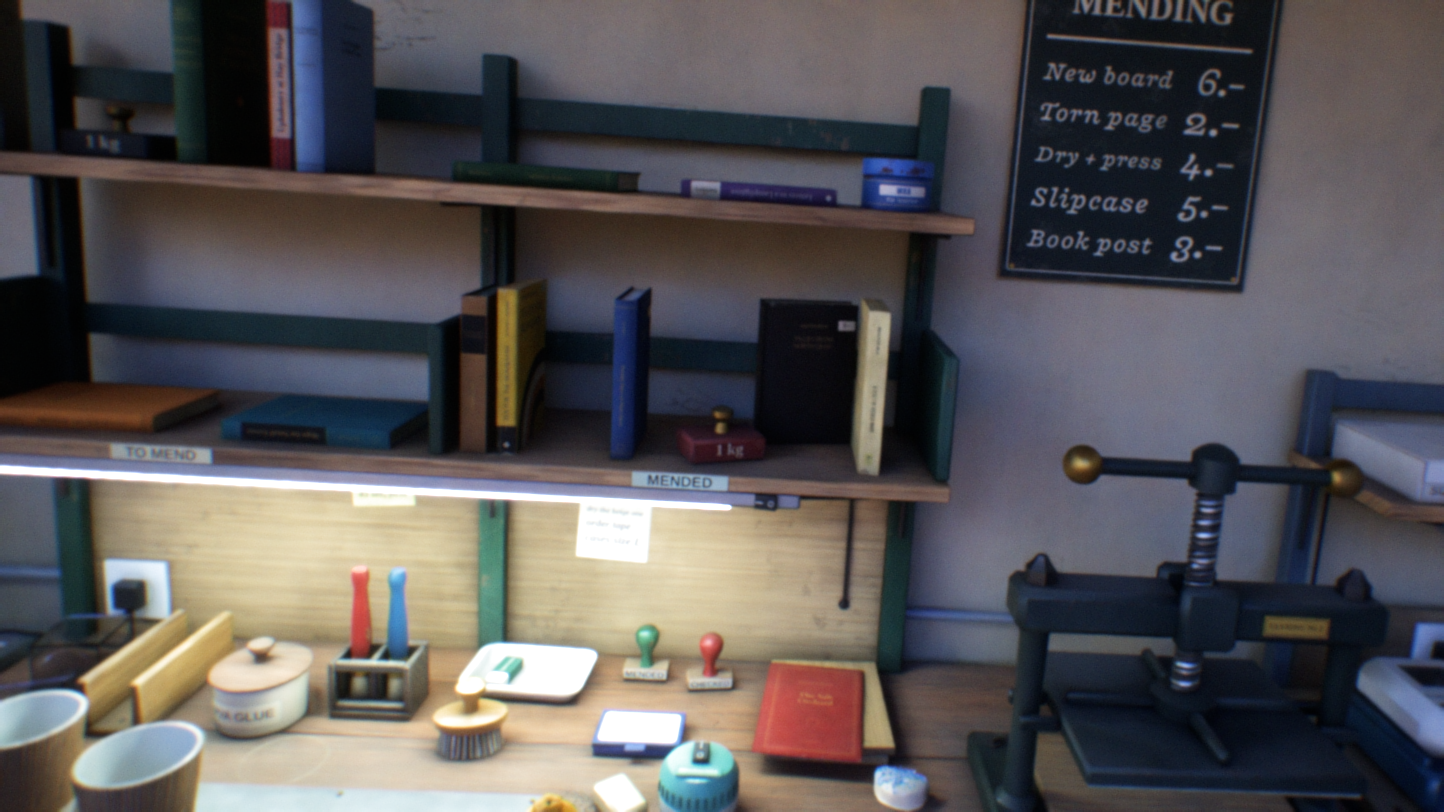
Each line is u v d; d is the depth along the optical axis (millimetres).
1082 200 1289
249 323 1236
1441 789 1076
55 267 1192
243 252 1266
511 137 1200
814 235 1293
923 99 1203
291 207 1259
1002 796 1003
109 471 1025
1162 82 1267
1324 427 1299
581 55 1242
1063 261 1302
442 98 1200
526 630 1317
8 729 948
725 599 1322
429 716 1153
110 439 1023
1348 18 1274
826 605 1329
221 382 1294
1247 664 1105
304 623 1303
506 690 1186
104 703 1089
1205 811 1003
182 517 1271
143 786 841
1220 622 944
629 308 1048
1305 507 1318
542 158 1262
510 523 1291
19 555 1322
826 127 1225
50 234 1185
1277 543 1395
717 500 1058
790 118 1221
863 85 1263
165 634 1193
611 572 1308
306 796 995
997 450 1354
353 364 1297
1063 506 1372
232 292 1274
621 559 1305
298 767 1042
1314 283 1332
